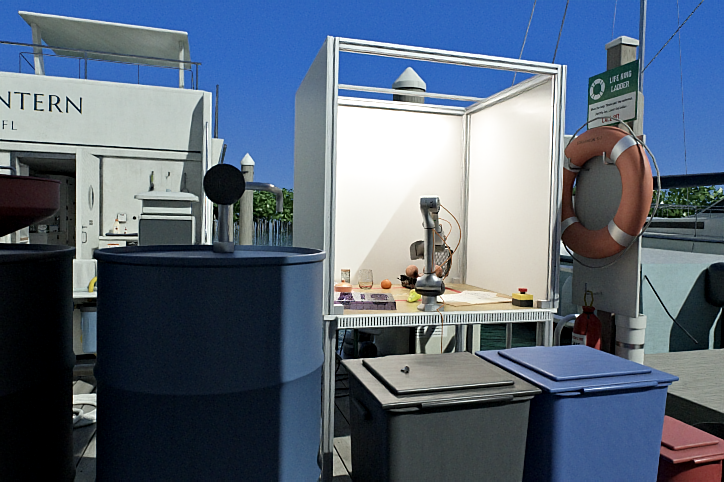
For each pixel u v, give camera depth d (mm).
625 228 2063
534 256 2414
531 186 2444
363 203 2935
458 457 1255
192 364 1057
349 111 2890
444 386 1277
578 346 1733
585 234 2290
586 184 2409
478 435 1267
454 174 3085
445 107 3008
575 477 1371
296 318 1179
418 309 2126
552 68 2200
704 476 1534
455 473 1256
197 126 5975
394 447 1205
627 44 2245
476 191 2978
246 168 10599
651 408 1432
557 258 2235
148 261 1047
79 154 4818
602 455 1393
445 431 1238
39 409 1109
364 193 2934
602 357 1593
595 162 2354
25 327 1069
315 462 1293
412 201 3017
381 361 1492
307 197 2337
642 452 1436
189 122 5948
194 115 5965
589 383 1370
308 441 1243
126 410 1085
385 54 2007
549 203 2243
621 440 1409
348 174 2903
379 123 2942
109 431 1117
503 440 1291
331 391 1986
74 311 3250
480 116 2942
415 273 2826
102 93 5670
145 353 1064
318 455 1327
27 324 1074
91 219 5264
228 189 1452
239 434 1091
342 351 3640
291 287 1160
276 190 1643
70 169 7436
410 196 3012
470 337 3429
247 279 1086
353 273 2935
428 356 1560
